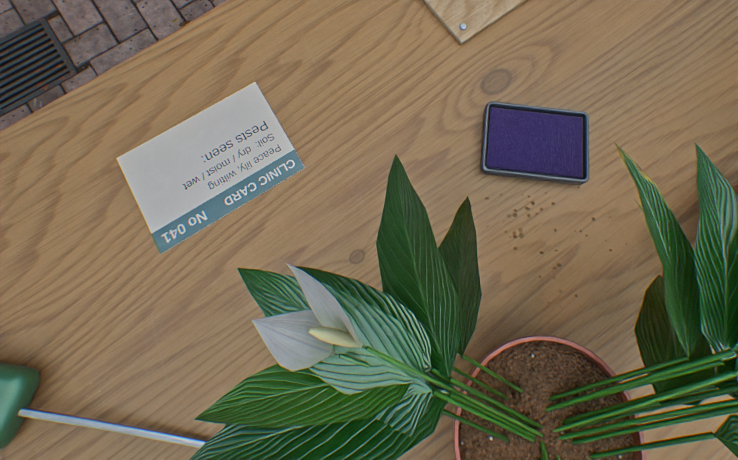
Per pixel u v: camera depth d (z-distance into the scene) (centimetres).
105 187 44.0
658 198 27.4
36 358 39.6
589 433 28.7
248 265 41.9
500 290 41.5
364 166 44.8
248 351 39.8
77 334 40.1
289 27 49.3
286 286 24.7
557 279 41.8
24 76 149.4
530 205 43.8
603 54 48.7
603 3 50.6
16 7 155.5
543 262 42.2
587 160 43.7
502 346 31.2
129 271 41.7
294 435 23.1
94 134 45.6
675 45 49.1
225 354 39.7
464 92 47.2
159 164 44.6
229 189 43.9
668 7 50.5
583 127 45.5
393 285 27.3
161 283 41.4
